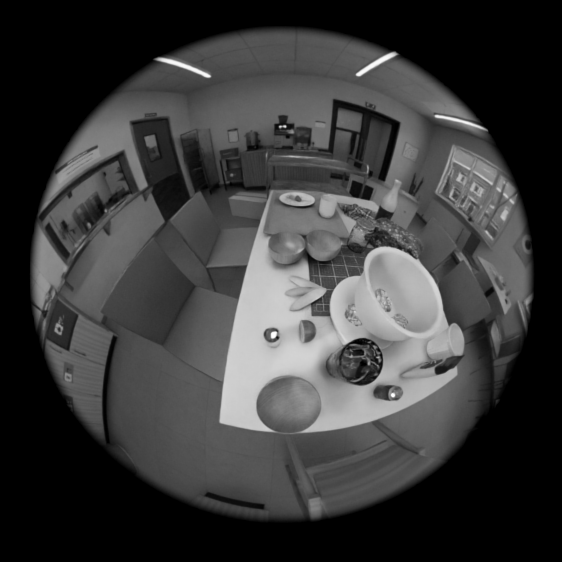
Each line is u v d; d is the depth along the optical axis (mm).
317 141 2200
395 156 2016
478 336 639
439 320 176
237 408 218
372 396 221
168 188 1959
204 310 651
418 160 1828
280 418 194
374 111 1277
